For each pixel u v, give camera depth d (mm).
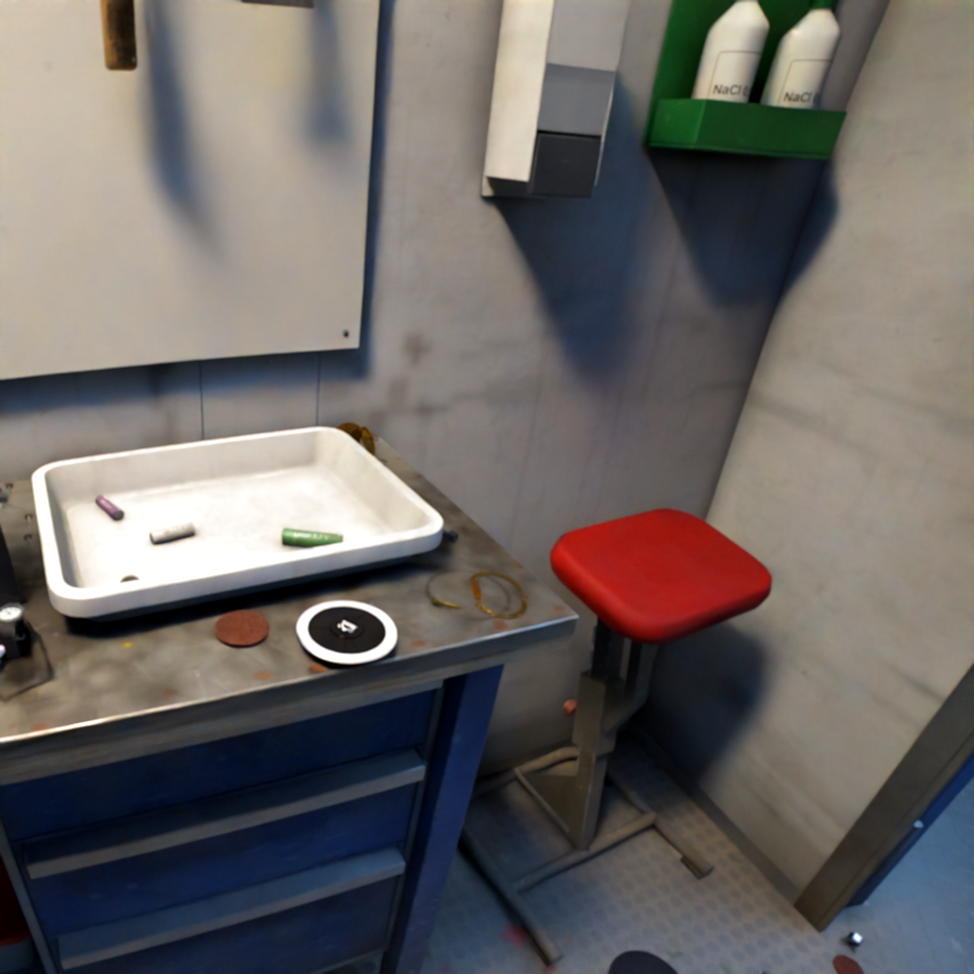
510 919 1310
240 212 807
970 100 882
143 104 715
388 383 1012
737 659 1385
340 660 597
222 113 744
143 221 778
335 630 628
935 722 1028
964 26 880
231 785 754
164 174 759
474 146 869
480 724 796
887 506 1054
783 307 1166
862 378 1059
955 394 943
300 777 784
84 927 810
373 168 845
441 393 1049
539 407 1122
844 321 1070
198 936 892
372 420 1034
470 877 1392
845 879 1203
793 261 1133
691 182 995
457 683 764
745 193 1036
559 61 747
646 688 1200
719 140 873
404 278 936
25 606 673
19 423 870
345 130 794
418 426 1066
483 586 717
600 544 1121
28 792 667
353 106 782
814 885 1264
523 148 805
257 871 854
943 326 943
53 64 669
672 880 1373
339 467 911
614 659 1241
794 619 1246
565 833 1444
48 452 902
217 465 895
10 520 816
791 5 893
